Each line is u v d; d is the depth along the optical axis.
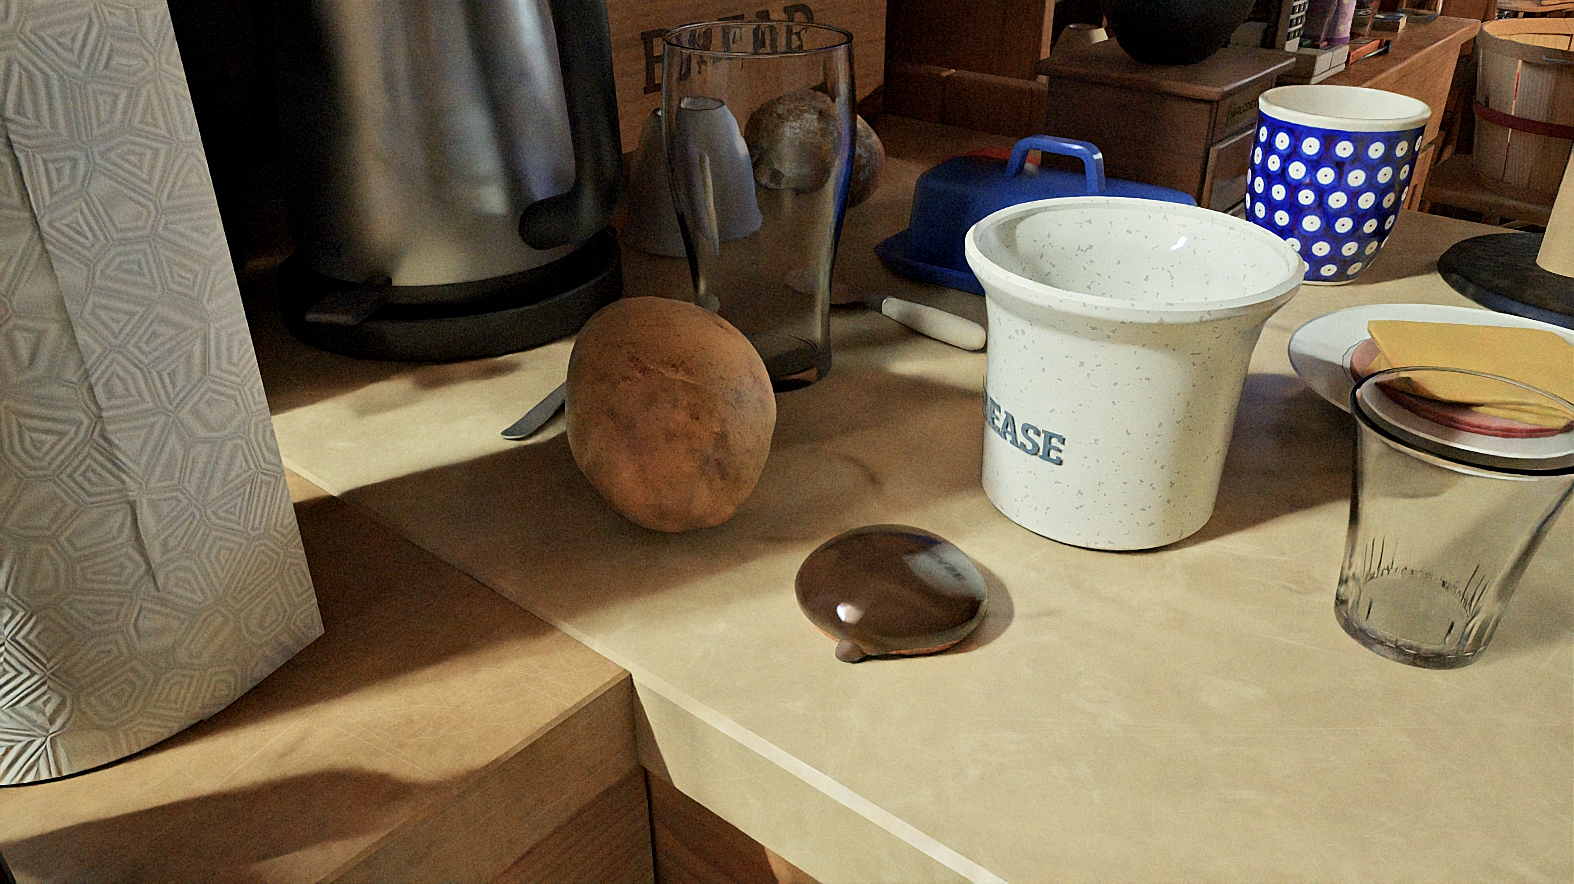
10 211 0.264
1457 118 3.227
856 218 0.763
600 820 0.422
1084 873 0.297
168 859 0.300
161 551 0.318
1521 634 0.383
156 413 0.307
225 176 0.845
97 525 0.302
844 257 0.698
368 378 0.551
